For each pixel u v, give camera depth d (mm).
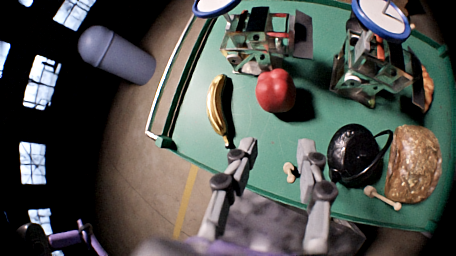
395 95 177
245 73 332
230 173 79
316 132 255
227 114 338
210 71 379
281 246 288
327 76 258
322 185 54
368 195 168
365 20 84
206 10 172
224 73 361
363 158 153
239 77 342
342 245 216
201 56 403
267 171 282
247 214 346
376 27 77
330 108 249
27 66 2890
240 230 343
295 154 265
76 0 3876
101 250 151
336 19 256
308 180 61
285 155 273
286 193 257
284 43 309
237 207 361
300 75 284
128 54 1298
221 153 328
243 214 350
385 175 169
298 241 274
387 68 113
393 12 64
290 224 296
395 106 176
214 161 332
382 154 108
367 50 127
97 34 901
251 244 321
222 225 54
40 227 68
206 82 378
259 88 242
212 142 342
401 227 103
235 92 340
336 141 201
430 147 80
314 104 264
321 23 274
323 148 244
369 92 189
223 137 317
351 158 169
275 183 270
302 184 69
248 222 340
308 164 72
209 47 398
